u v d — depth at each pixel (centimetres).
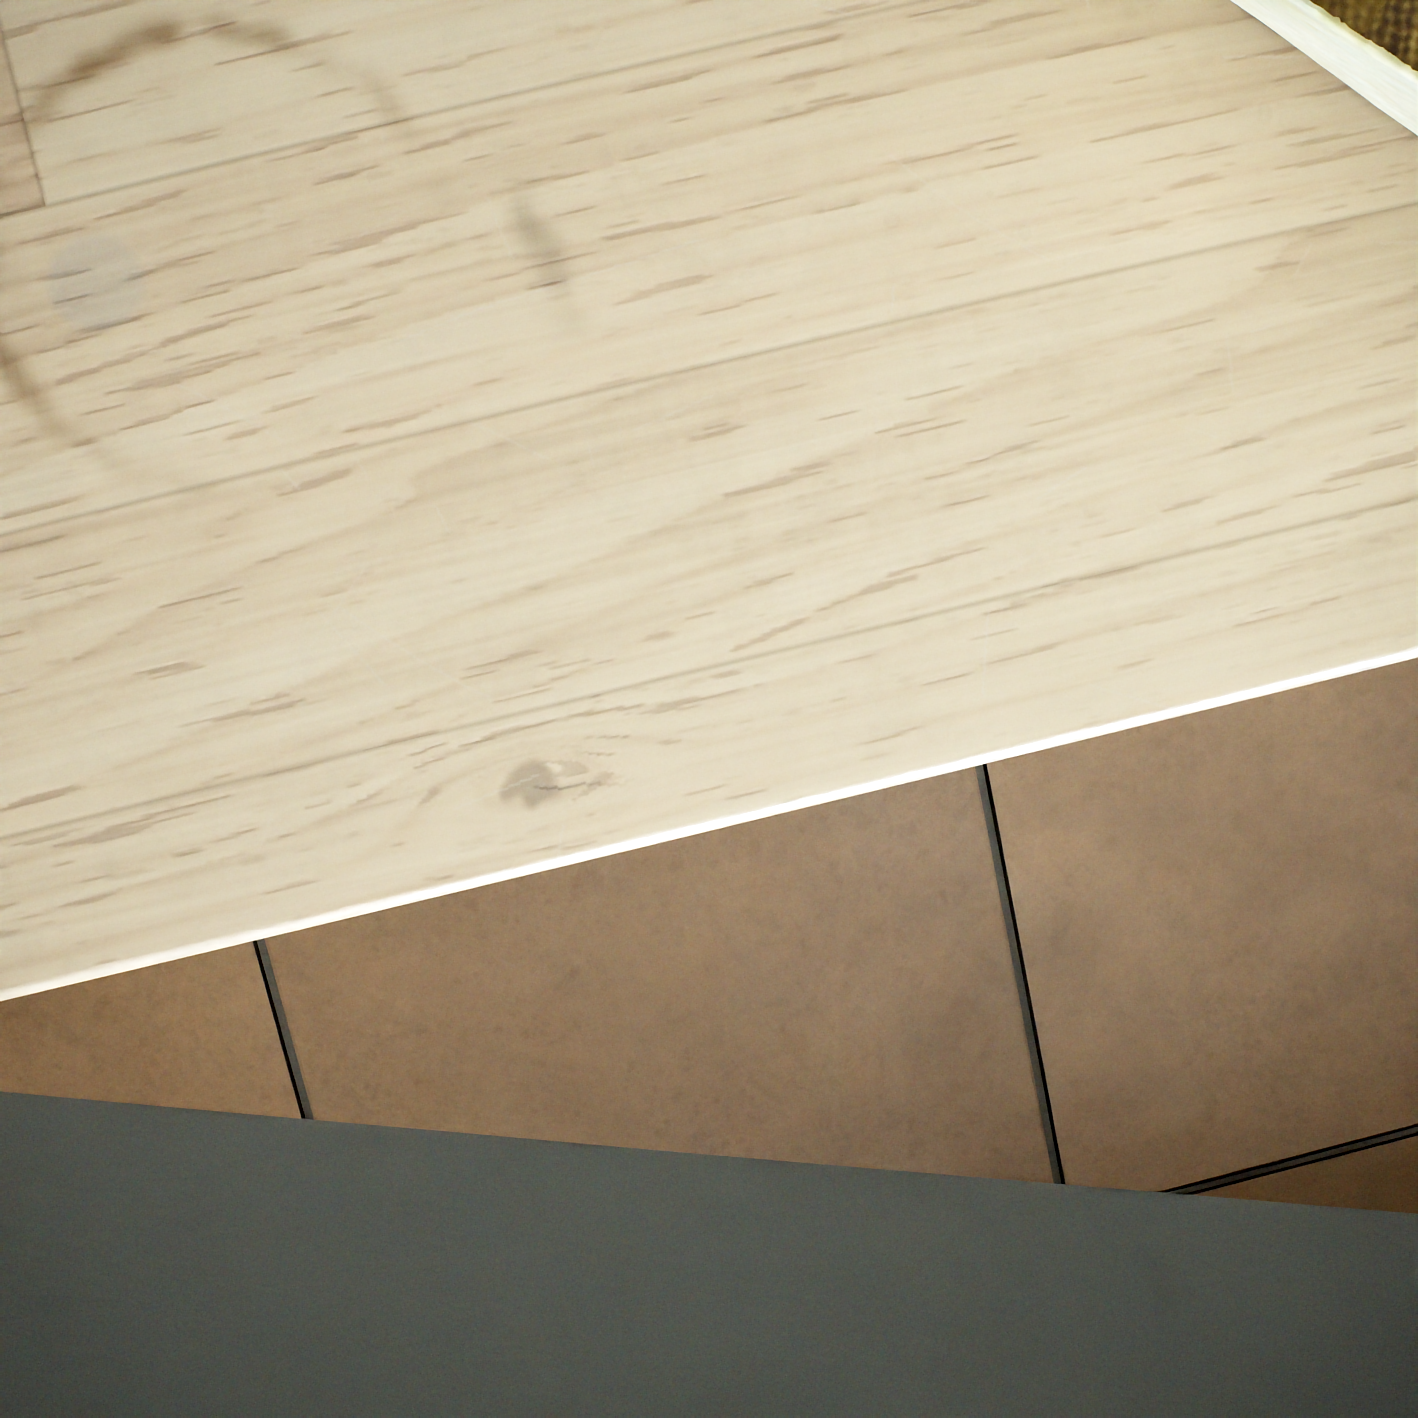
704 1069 153.7
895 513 51.0
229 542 50.0
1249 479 51.5
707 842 150.5
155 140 48.1
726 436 50.4
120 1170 6.6
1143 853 153.1
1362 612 52.4
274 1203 6.5
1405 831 154.4
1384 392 51.4
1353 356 51.1
